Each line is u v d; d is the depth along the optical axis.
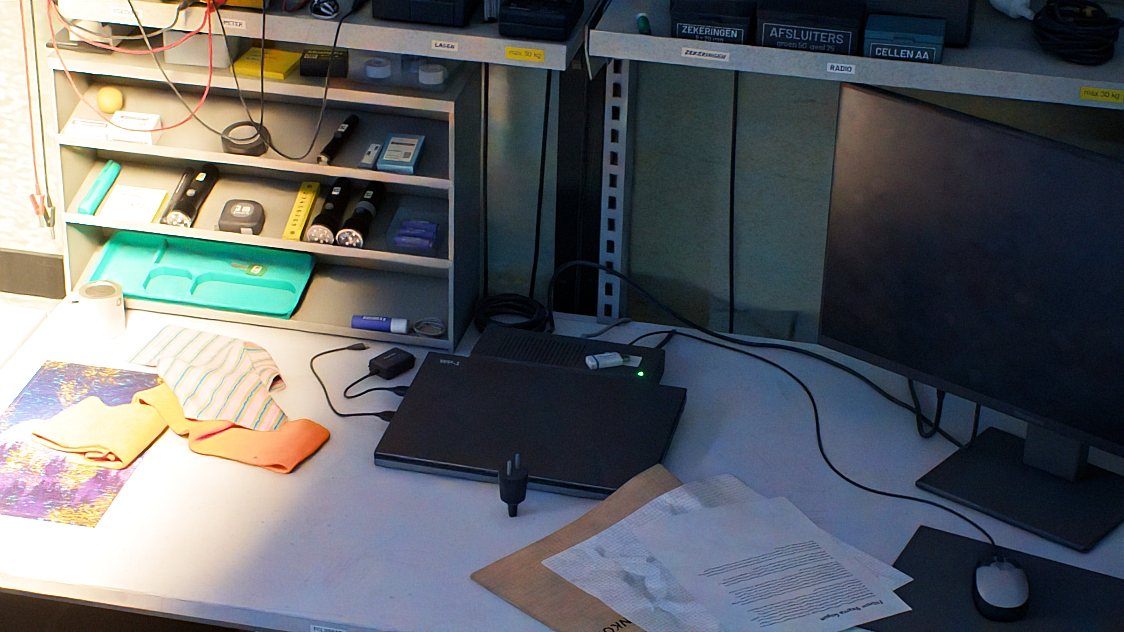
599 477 3.053
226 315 3.429
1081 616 2.845
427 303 3.441
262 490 3.059
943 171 2.943
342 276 3.492
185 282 3.489
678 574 2.902
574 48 3.007
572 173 3.439
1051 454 3.089
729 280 3.418
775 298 3.515
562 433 3.132
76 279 3.500
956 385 3.050
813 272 3.482
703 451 3.160
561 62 2.966
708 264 3.515
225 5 3.081
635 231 3.517
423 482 3.082
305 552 2.939
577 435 3.129
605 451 3.099
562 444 3.112
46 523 2.985
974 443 3.168
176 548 2.942
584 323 3.461
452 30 3.020
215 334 3.409
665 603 2.851
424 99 3.199
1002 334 2.977
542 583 2.883
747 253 3.492
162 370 3.266
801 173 3.414
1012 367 2.986
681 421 3.226
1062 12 2.936
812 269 3.480
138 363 3.331
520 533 2.984
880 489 3.087
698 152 3.435
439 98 3.200
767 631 2.805
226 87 3.259
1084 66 2.887
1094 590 2.892
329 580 2.888
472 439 3.122
